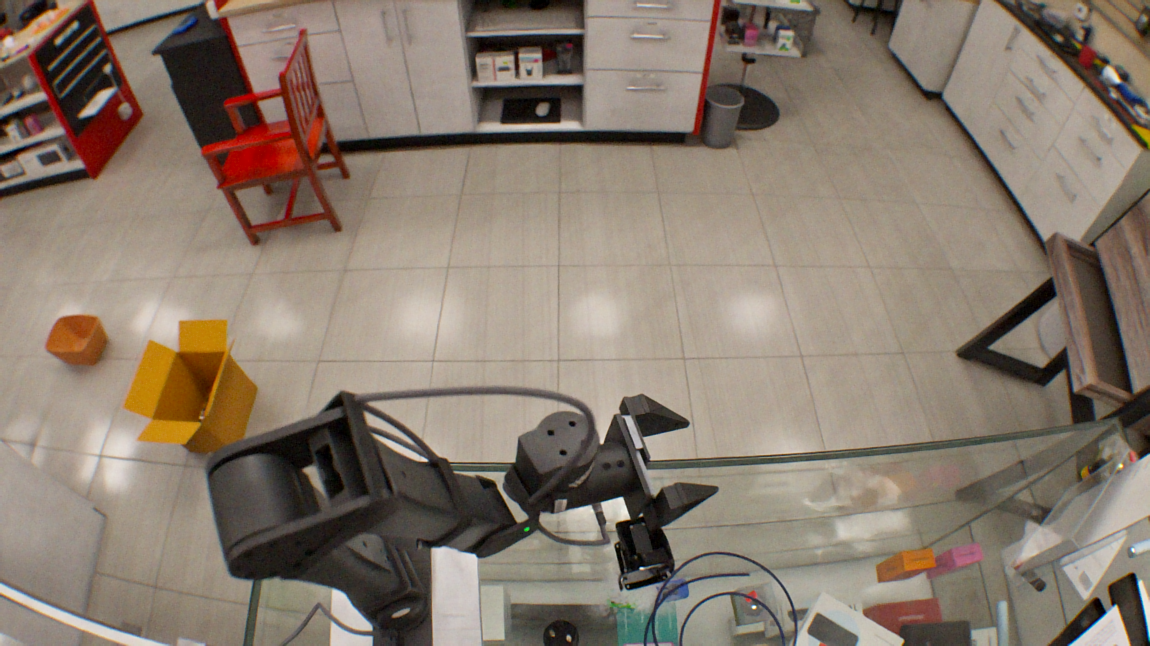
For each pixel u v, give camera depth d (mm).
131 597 1417
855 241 2432
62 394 1849
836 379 1999
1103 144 1902
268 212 2488
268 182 2120
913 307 2212
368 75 2367
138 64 3665
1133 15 1815
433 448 1816
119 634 602
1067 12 2344
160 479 1680
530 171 2654
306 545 332
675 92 2518
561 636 574
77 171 2680
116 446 1738
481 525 488
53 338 1879
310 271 2266
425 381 1965
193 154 2805
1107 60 2043
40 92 2193
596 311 2164
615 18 2214
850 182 2688
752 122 2914
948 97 3105
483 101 2835
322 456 370
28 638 1022
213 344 1721
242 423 1799
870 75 3415
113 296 2172
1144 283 1157
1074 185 2135
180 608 1426
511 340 2077
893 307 2209
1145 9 1652
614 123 2656
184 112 2368
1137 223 1237
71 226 2477
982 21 2633
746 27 2531
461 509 462
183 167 2734
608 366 2020
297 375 1962
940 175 2781
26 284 2217
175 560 1518
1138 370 1097
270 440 346
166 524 1586
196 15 2284
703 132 2771
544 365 2016
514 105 2746
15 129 2308
